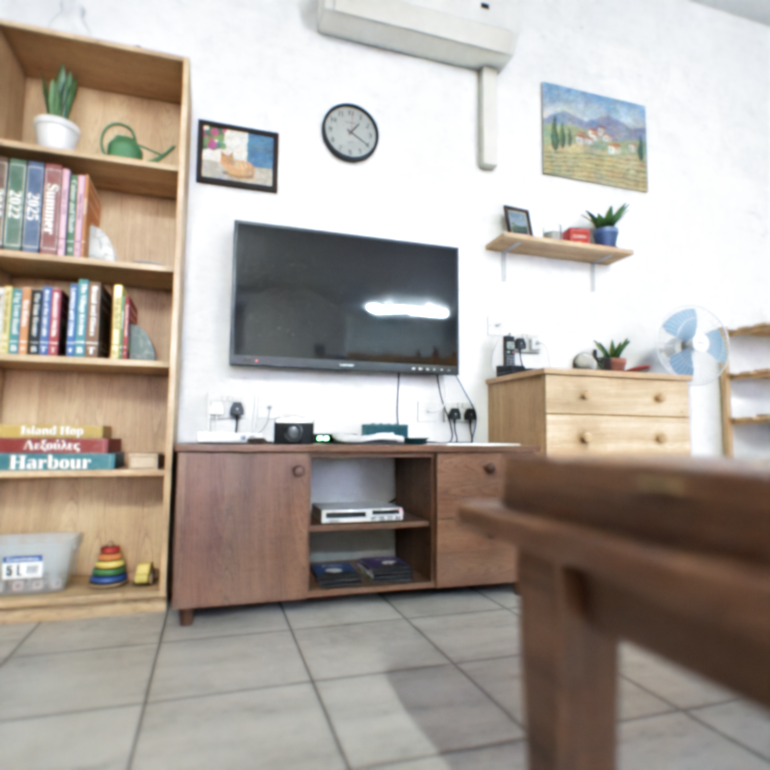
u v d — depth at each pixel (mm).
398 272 2178
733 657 390
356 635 1512
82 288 1688
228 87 2137
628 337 2631
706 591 323
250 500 1614
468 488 1833
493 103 2442
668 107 2835
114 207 1954
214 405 1975
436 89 2422
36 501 1804
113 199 1955
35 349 1639
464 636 1512
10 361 1635
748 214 2947
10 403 1805
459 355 2346
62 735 996
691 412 2373
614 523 448
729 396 2731
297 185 2189
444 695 1164
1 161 1642
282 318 2020
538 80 2596
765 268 2952
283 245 2044
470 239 2410
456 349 2227
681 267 2771
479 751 957
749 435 2816
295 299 2041
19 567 1594
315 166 2219
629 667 1316
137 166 1771
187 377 2000
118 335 1712
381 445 1743
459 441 2312
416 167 2359
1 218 1629
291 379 2116
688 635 427
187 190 1981
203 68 2113
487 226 2443
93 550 1843
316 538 2094
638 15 2825
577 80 2667
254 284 1999
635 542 401
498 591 1960
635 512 426
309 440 1760
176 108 2050
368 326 2120
